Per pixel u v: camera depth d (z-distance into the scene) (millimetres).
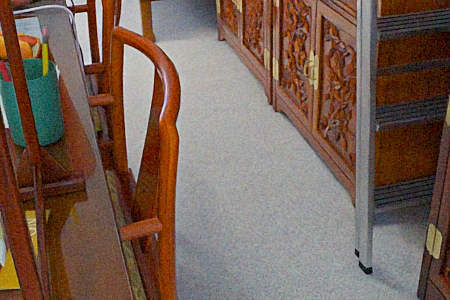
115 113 1524
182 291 1869
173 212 1072
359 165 1810
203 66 3276
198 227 2128
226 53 3413
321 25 2162
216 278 1912
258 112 2818
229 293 1855
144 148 1380
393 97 1913
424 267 1741
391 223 2107
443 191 1586
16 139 934
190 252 2020
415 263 1934
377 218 2133
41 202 728
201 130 2698
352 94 2022
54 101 920
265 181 2349
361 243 1883
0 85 893
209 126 2725
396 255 1969
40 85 890
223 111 2839
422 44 1849
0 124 417
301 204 2218
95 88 2063
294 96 2564
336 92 2139
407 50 1845
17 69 738
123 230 1062
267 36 2737
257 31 2871
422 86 1922
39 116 910
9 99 895
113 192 1488
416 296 1813
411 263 1934
